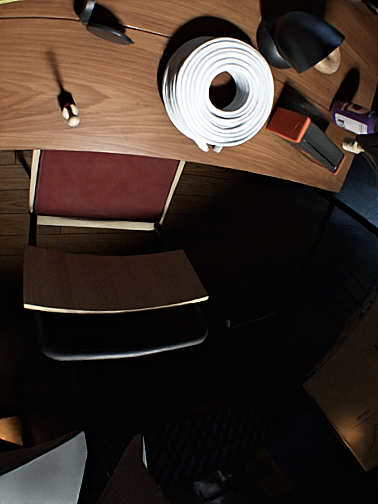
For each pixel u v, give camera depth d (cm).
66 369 95.2
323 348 505.8
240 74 32.5
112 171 67.2
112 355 47.7
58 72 27.1
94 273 60.5
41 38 23.0
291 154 51.4
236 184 147.7
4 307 129.1
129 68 30.7
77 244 128.6
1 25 19.0
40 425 93.2
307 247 219.8
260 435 370.3
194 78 29.8
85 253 133.5
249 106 35.5
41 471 5.4
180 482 280.5
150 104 35.2
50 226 116.6
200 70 29.3
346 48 39.2
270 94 35.1
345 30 36.0
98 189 68.3
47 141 32.1
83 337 139.2
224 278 193.1
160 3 25.6
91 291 56.1
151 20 27.0
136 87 32.8
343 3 31.2
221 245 171.5
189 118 33.3
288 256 213.8
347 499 169.9
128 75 31.3
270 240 190.4
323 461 451.0
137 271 66.2
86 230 126.4
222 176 140.7
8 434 90.1
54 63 26.0
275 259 207.6
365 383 124.4
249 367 340.9
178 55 29.6
